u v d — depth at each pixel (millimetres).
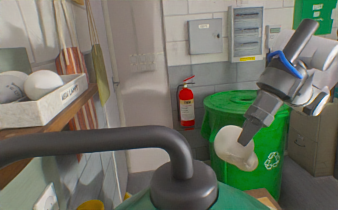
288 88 481
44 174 569
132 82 2209
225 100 1870
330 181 2115
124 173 2228
